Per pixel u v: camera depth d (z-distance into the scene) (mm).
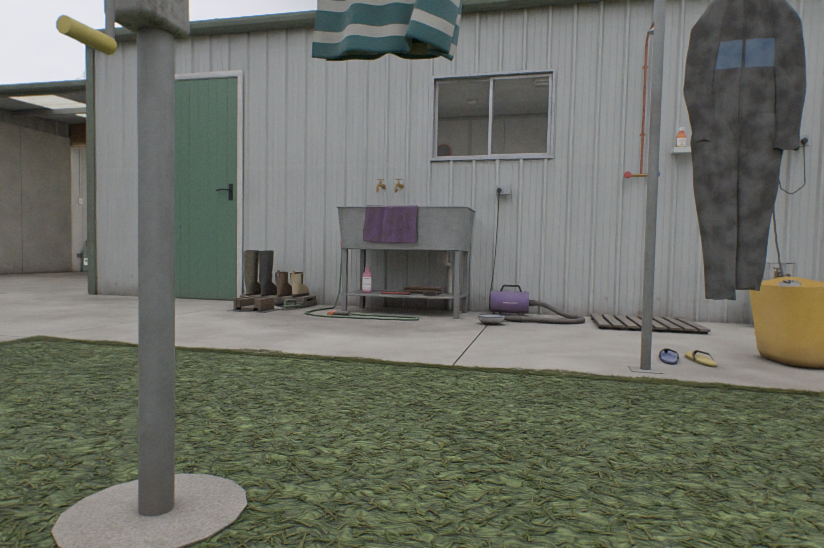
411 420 1581
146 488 980
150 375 970
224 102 5032
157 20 920
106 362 2298
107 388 1879
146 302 965
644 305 2323
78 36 807
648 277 2309
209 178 5101
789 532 984
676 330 3528
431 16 1629
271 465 1234
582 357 2604
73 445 1340
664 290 4212
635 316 4079
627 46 4185
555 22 4329
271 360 2398
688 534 967
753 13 2132
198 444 1359
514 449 1364
